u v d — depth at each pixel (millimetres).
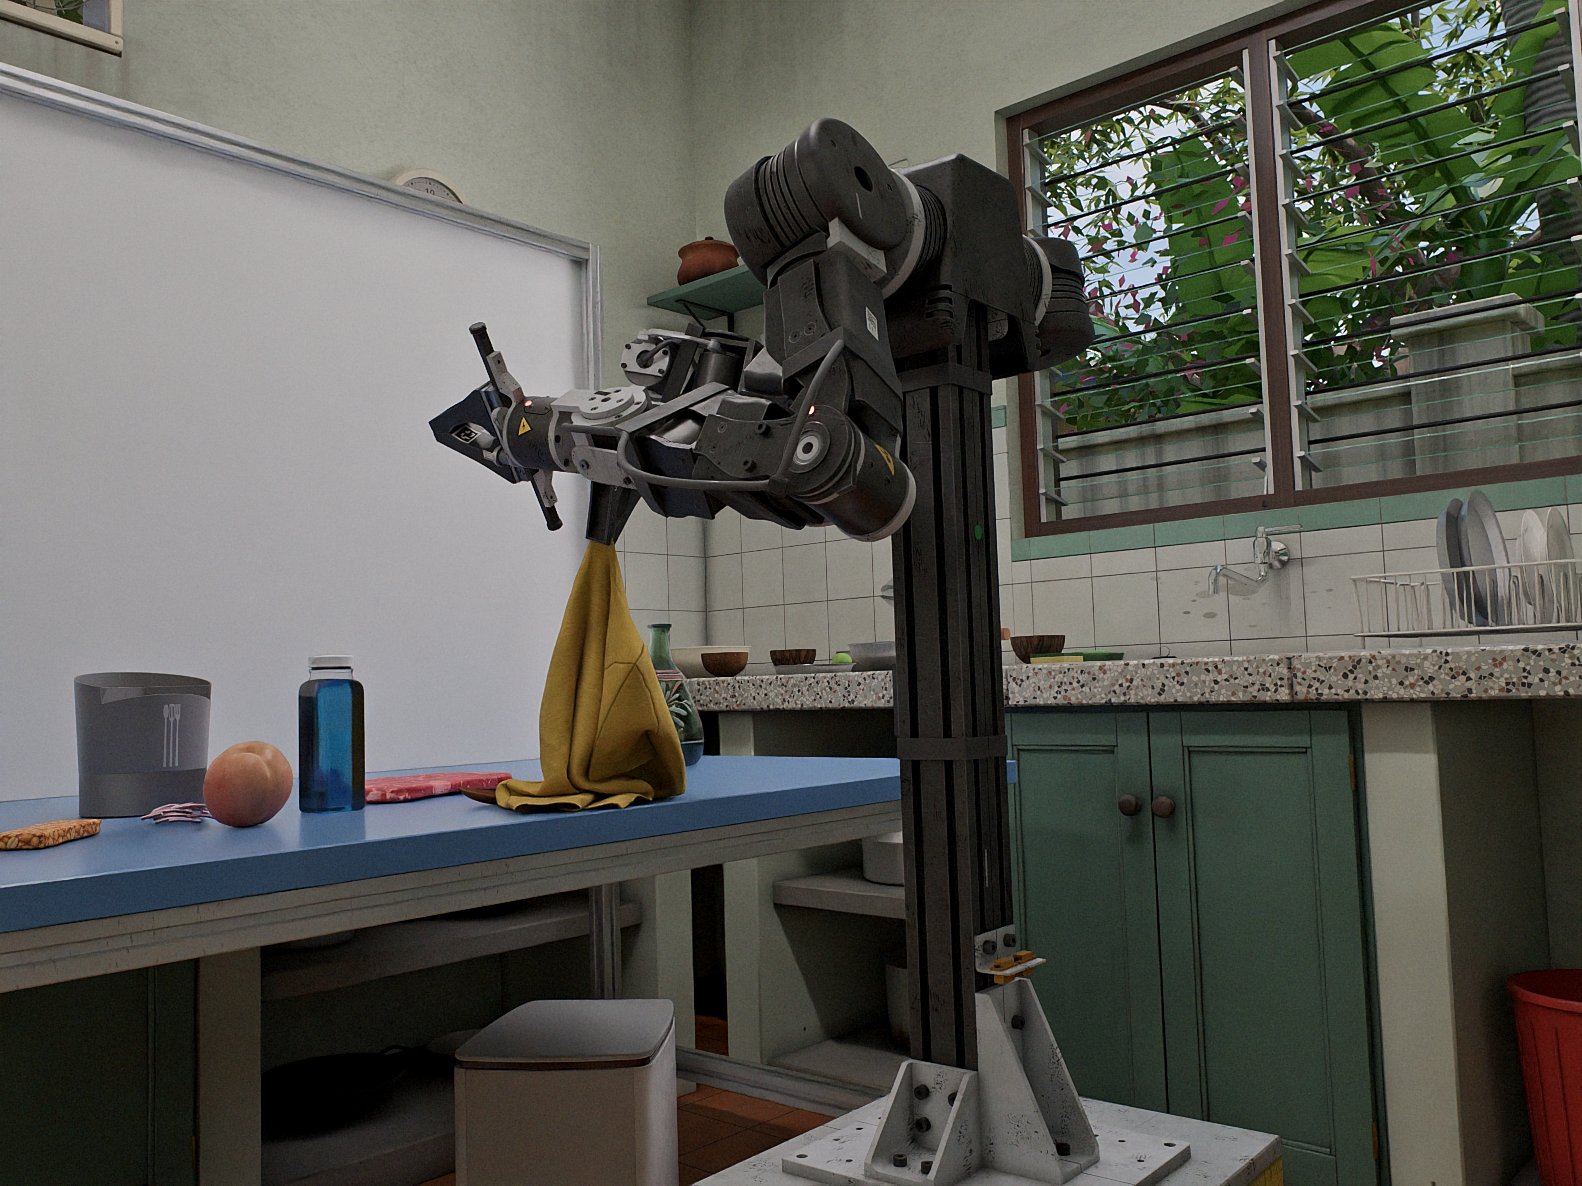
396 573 2117
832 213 859
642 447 878
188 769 1405
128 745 1366
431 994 2874
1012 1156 931
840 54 3319
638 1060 1837
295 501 1993
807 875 2782
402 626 2119
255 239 1974
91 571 1762
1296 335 2584
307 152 2797
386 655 2093
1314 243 2629
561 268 2428
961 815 968
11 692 1677
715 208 3613
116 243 1817
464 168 3095
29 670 1695
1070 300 1111
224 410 1918
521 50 3247
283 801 1228
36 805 1577
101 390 1788
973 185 986
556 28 3337
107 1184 1846
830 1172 947
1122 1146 978
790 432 798
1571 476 2176
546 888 1214
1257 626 2532
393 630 2106
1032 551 2877
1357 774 1874
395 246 2159
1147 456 4992
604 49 3454
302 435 2009
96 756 1367
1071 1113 963
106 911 912
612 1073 1828
